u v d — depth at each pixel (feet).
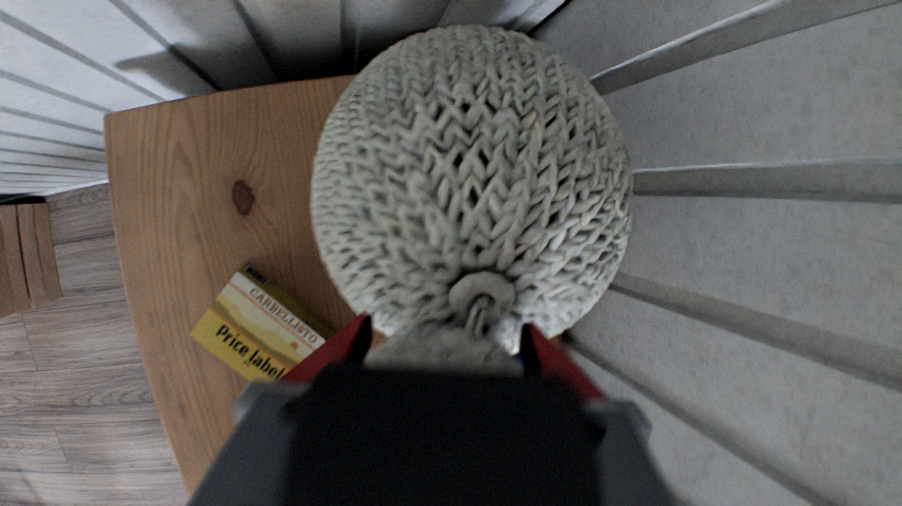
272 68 1.521
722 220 0.754
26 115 1.230
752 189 0.691
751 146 0.655
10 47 0.713
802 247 0.575
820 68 0.483
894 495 0.368
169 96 1.544
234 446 0.187
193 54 1.230
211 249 1.172
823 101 0.492
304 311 1.202
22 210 2.944
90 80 1.124
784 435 0.613
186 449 1.200
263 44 1.291
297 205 1.220
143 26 0.910
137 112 1.076
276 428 0.204
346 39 1.391
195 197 1.147
